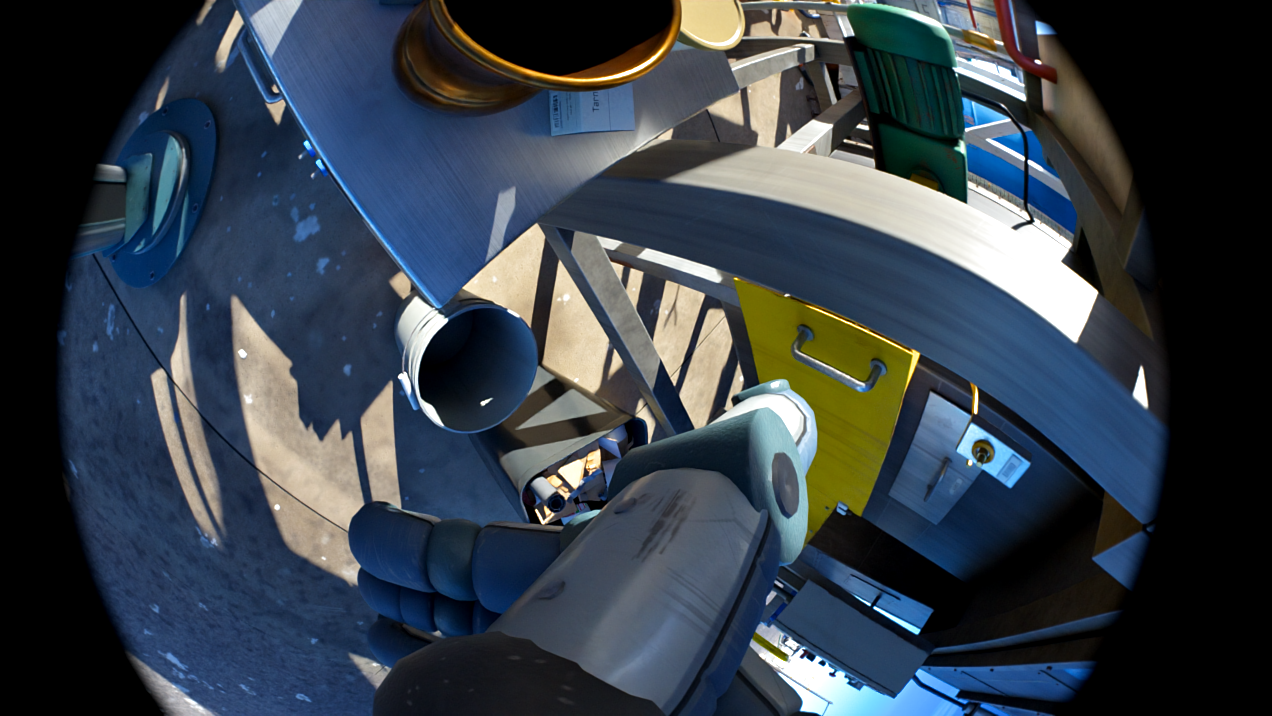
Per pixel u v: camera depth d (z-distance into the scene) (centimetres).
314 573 107.2
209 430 65.9
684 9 16.8
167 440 49.6
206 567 63.4
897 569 143.6
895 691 62.1
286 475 92.4
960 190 55.9
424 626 5.9
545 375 128.5
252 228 61.3
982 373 19.2
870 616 90.6
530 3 16.0
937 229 18.5
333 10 8.9
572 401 115.5
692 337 192.4
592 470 108.3
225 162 43.0
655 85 28.4
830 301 29.8
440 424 86.9
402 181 20.7
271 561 91.3
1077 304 8.8
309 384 91.7
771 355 64.5
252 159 50.8
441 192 22.8
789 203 25.8
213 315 59.7
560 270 134.1
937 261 17.9
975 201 72.2
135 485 32.7
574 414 110.5
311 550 104.8
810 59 82.6
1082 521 21.9
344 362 97.9
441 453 131.7
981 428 20.7
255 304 70.8
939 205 19.5
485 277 118.2
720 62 30.9
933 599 114.6
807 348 55.3
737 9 18.8
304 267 79.0
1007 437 18.6
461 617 6.0
